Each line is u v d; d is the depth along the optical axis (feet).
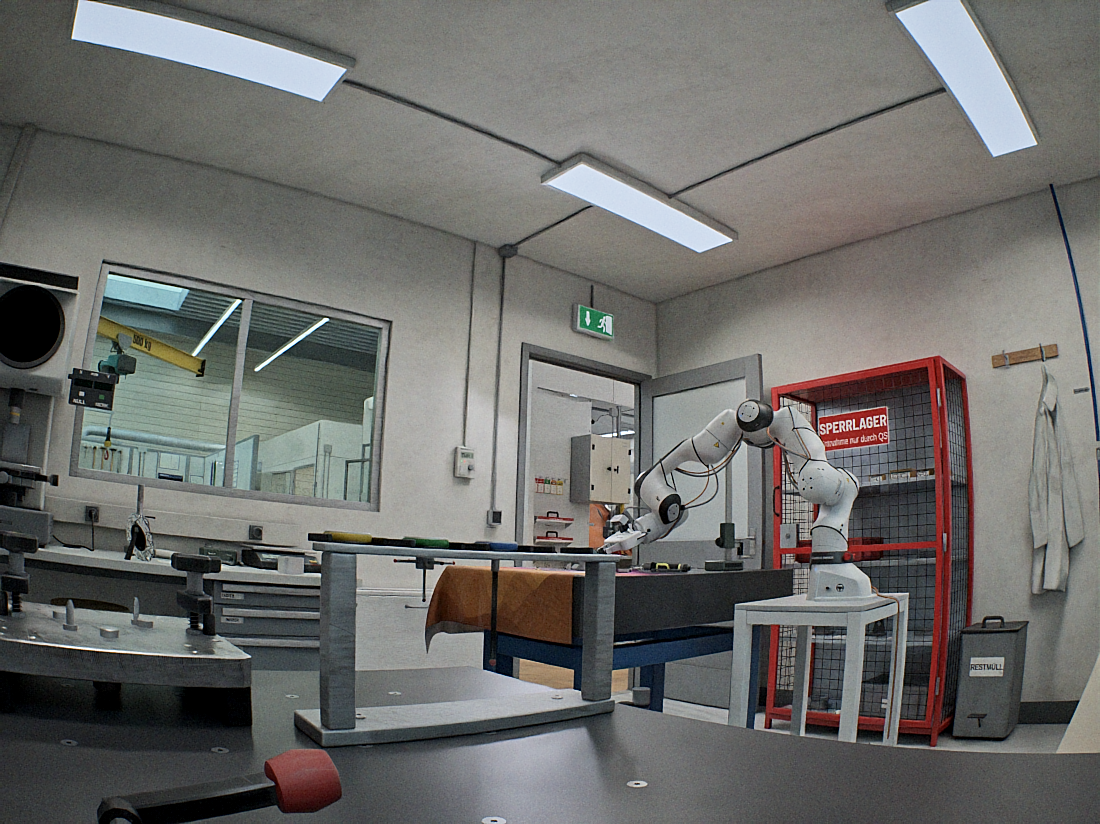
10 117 7.473
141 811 0.594
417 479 11.884
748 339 14.106
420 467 11.951
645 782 1.180
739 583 6.744
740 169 10.131
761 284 13.977
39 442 7.318
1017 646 7.831
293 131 9.276
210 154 9.669
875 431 9.903
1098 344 8.070
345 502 11.078
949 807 0.833
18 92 6.946
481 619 6.390
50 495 7.957
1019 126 7.271
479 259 13.295
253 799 0.686
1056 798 0.723
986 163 8.639
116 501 8.623
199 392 42.146
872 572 11.067
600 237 12.963
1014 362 9.340
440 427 12.304
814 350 12.770
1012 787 0.835
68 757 0.889
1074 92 6.265
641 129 9.287
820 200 10.788
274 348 44.440
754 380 13.029
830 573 5.976
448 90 8.483
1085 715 1.577
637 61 7.748
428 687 2.070
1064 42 5.436
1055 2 4.859
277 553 9.139
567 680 15.854
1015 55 6.050
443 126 9.357
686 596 6.210
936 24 5.864
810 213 11.294
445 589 6.957
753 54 7.339
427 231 12.620
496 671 6.735
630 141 9.624
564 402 22.314
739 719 5.787
